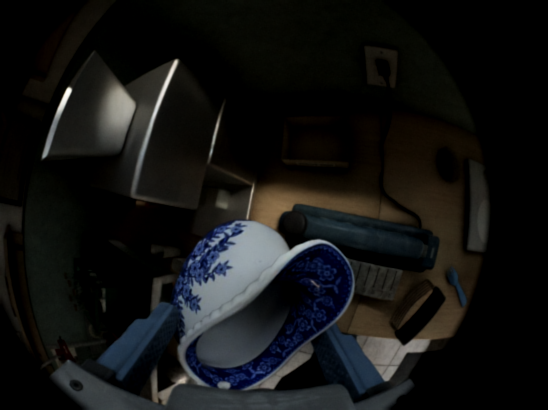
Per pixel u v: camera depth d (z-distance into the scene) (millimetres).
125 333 73
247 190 517
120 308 709
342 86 379
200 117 321
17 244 525
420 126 322
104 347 847
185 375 1223
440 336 204
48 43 192
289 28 256
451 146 266
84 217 904
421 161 322
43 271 671
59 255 770
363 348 913
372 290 308
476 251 186
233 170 426
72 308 811
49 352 562
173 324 108
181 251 625
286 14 222
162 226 687
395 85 287
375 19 152
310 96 466
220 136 373
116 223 860
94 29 235
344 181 422
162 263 666
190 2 213
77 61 342
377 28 169
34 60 225
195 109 307
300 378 382
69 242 827
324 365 77
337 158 433
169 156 283
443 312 226
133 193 244
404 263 281
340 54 280
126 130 266
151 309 640
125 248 1159
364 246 292
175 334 126
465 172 238
